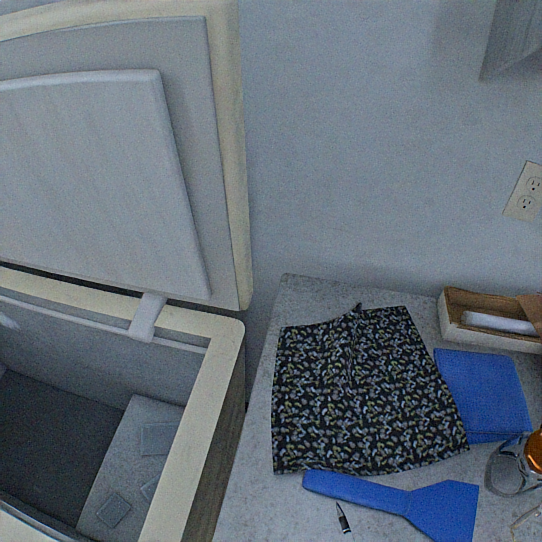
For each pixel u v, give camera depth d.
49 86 0.316
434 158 0.535
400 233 0.651
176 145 0.381
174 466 0.510
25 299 0.769
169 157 0.378
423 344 0.559
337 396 0.481
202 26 0.262
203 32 0.267
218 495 0.740
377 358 0.539
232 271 0.577
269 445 0.440
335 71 0.478
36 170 0.437
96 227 0.525
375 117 0.513
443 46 0.412
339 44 0.449
